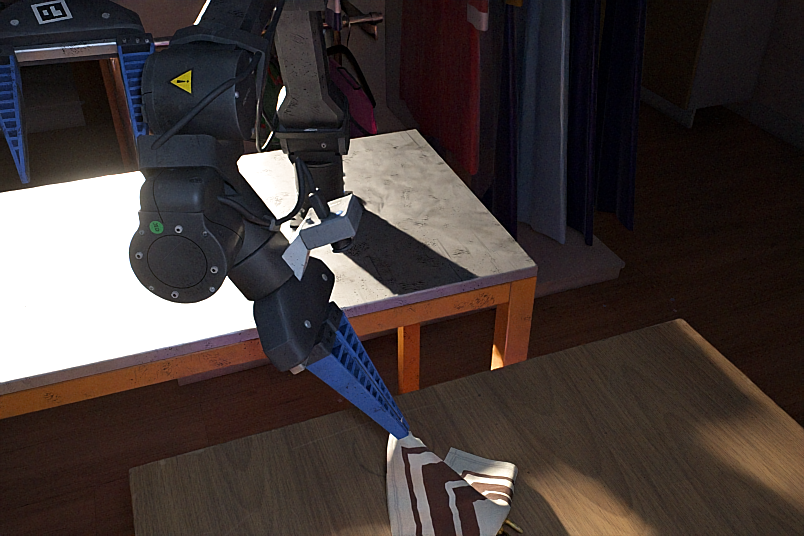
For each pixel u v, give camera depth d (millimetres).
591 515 659
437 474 588
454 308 905
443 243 953
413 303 880
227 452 719
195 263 435
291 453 718
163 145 435
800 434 736
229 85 438
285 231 978
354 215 497
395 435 587
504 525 651
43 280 890
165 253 433
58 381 767
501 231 977
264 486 686
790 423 748
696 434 736
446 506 585
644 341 851
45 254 935
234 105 443
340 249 505
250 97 478
